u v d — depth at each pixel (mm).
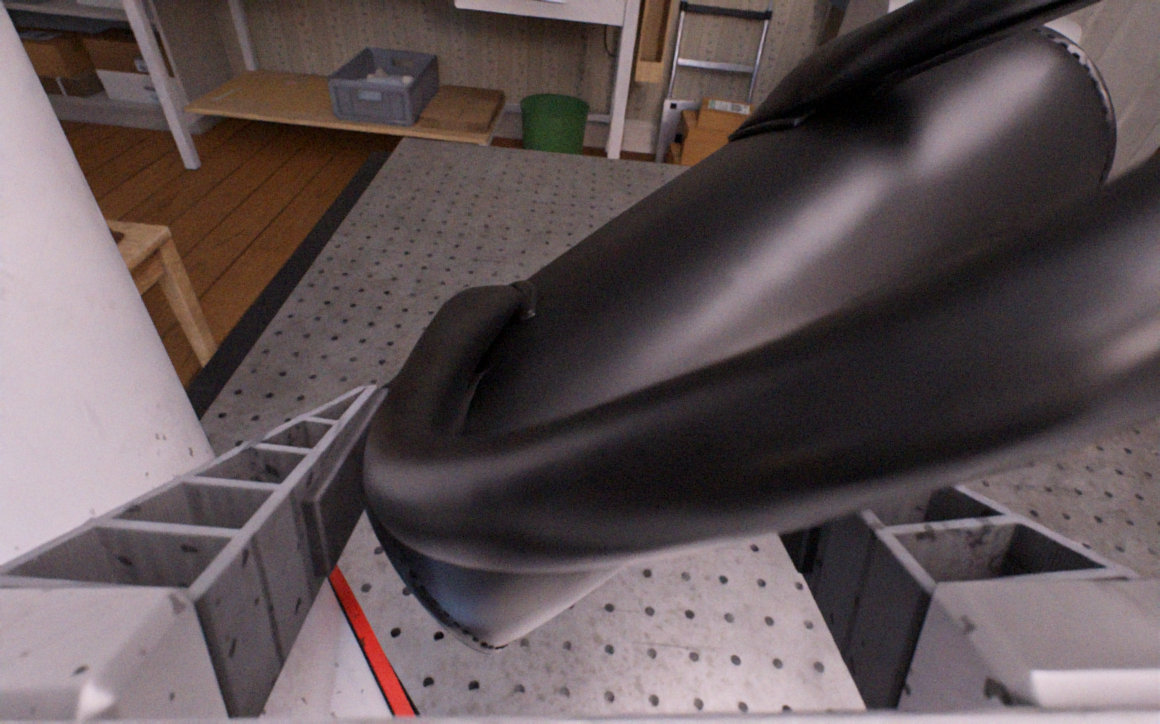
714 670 340
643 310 103
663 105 2587
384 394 98
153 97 2394
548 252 669
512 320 118
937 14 95
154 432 110
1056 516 447
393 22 2432
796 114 125
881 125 110
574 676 332
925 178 105
